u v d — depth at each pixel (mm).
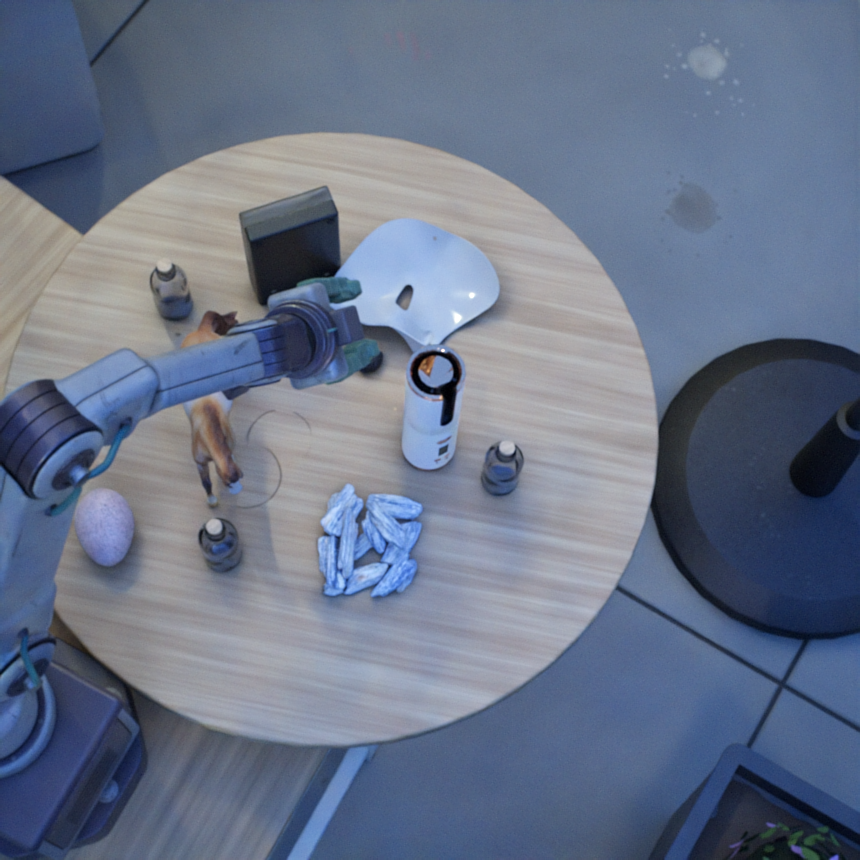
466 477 1626
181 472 1596
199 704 1521
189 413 1504
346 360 1421
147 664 1528
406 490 1615
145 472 1592
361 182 1727
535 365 1675
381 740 1530
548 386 1669
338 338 1346
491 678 1559
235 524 1584
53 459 1028
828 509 2380
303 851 2071
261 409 1627
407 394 1463
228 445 1502
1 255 1957
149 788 1596
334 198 1717
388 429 1634
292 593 1567
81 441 1040
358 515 1601
